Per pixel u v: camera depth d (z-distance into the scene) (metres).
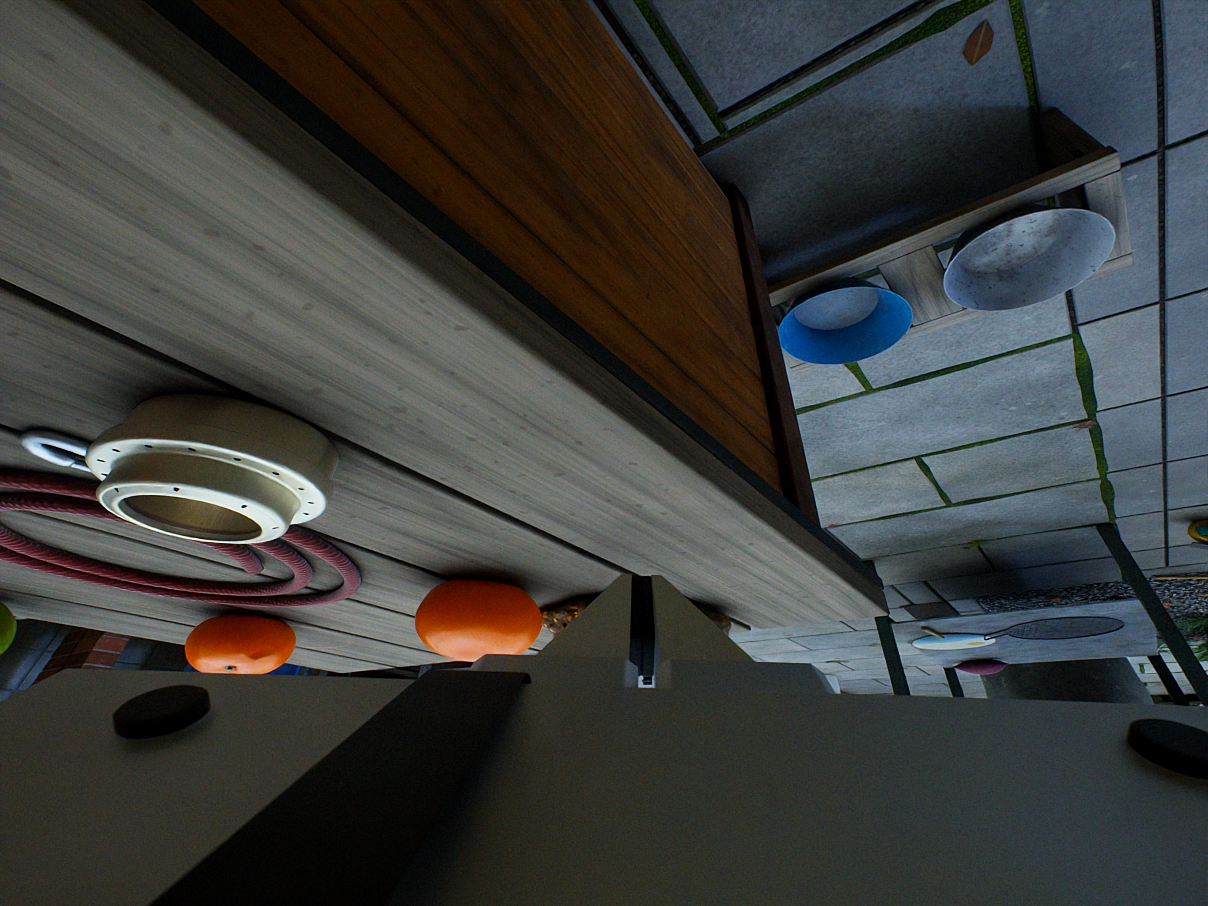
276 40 0.181
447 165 0.230
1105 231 0.597
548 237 0.276
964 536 1.628
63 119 0.116
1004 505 1.456
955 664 2.122
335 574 0.358
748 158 0.695
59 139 0.120
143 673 0.056
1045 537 1.617
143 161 0.123
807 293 0.708
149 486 0.177
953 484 1.373
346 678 0.055
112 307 0.162
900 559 1.793
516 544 0.304
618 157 0.413
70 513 0.270
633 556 0.313
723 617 0.382
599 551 0.308
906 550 1.730
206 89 0.116
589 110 0.403
